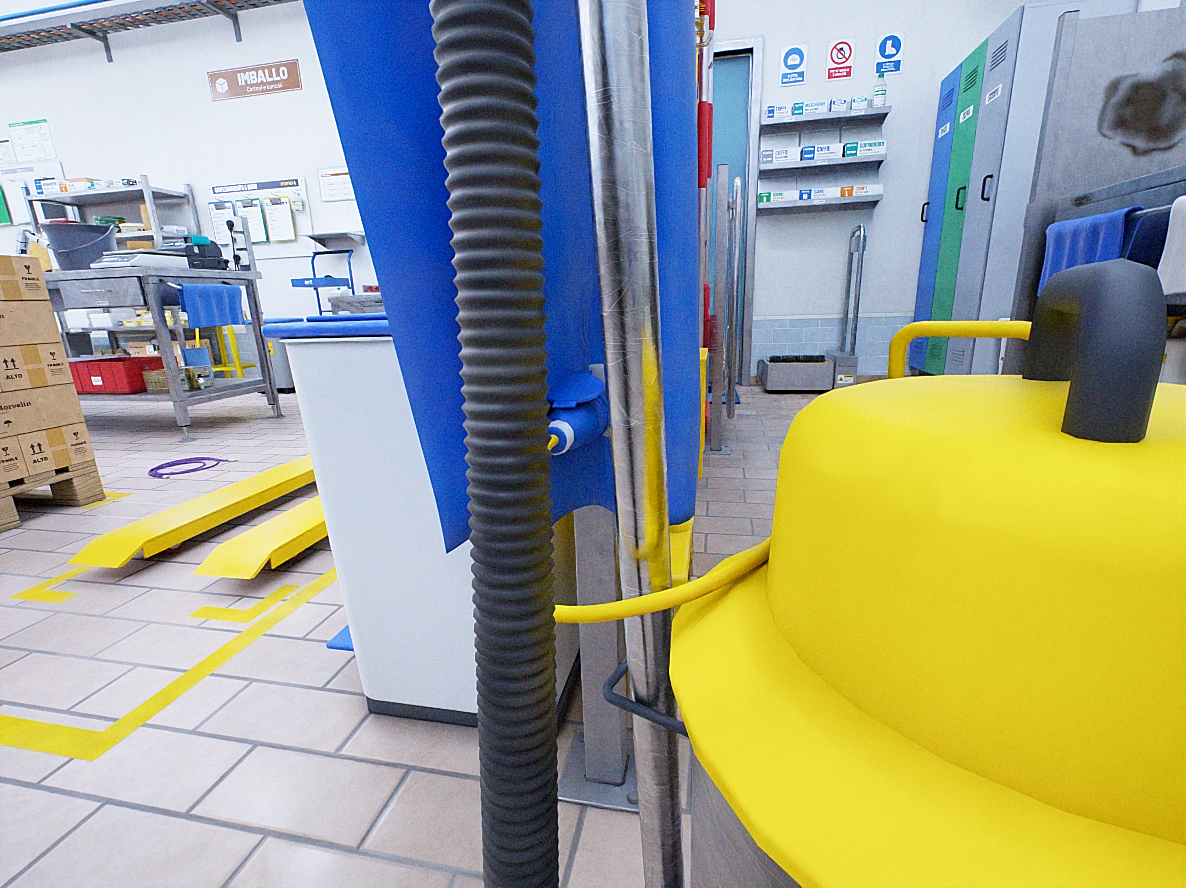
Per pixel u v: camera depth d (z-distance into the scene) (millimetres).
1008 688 180
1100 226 1470
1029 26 2381
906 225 3476
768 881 228
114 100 4389
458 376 539
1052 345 292
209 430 3100
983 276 2664
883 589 207
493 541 230
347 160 449
